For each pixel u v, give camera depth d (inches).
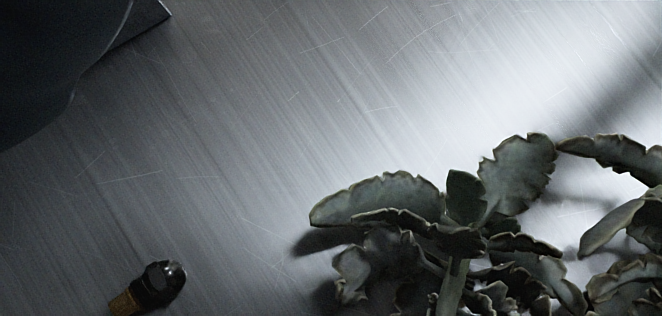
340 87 15.93
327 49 16.12
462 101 15.83
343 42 16.15
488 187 14.11
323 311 14.92
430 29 16.19
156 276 14.47
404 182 14.38
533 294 13.99
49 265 15.18
